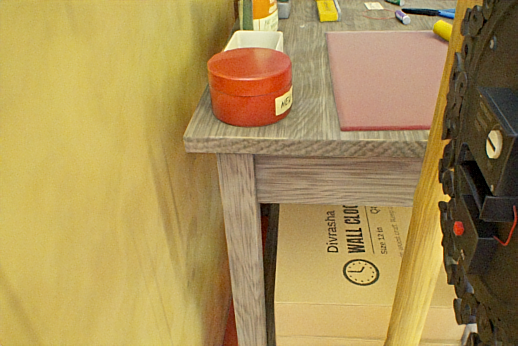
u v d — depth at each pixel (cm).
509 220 25.3
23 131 33.4
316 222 97.0
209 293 100.1
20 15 32.1
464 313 32.8
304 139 52.7
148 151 59.6
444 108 41.3
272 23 75.6
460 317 33.7
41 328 36.4
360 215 98.6
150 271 61.8
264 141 53.2
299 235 93.8
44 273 36.8
